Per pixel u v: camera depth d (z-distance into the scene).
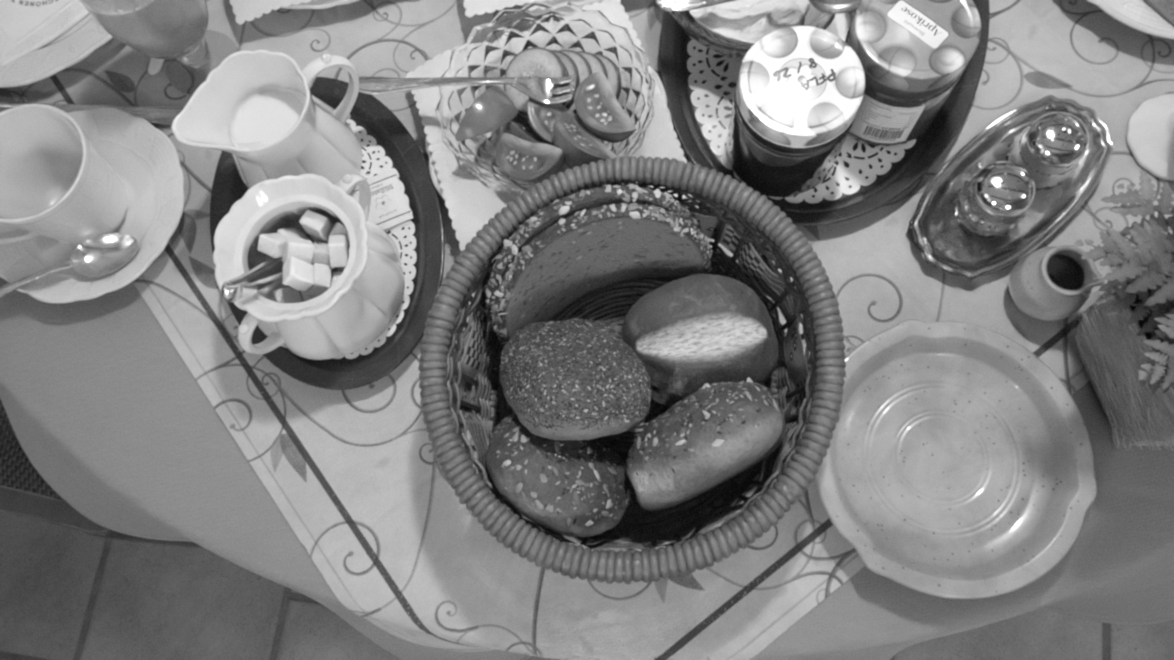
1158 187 0.598
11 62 0.657
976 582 0.514
